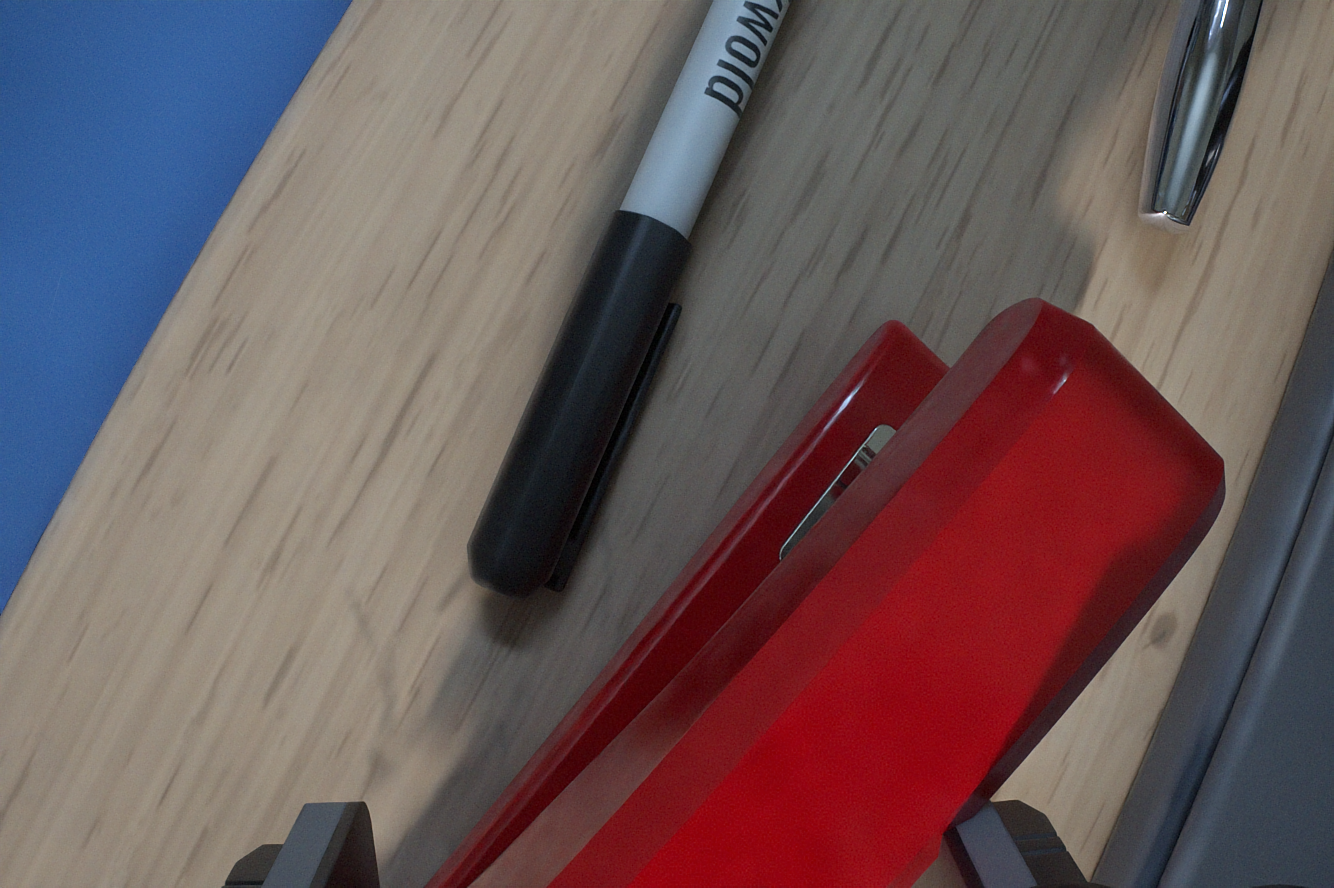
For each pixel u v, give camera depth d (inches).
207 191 18.95
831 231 8.50
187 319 7.53
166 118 18.83
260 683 7.56
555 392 7.66
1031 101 8.88
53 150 18.41
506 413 7.96
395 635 7.76
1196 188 8.64
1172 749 8.48
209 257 7.59
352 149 7.79
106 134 18.61
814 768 6.03
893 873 6.13
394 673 7.75
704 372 8.26
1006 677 6.13
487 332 7.95
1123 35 9.08
